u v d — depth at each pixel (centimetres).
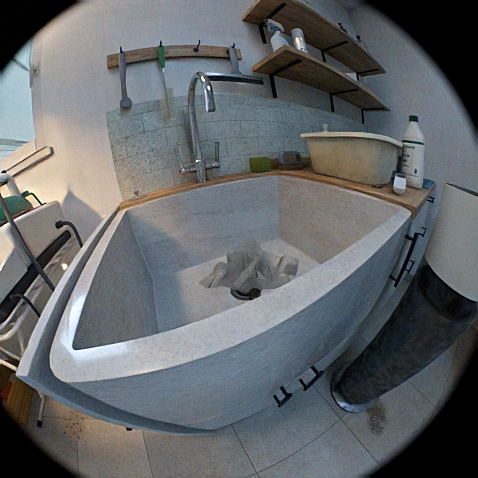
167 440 41.9
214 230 59.9
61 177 42.9
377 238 15.8
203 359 8.7
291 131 69.3
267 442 39.2
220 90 52.4
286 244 66.9
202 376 9.8
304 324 12.1
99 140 44.6
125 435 40.3
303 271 51.2
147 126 48.9
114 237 29.6
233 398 16.2
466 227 10.2
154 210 49.8
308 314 11.5
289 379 23.4
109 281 21.4
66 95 30.7
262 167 62.7
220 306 44.4
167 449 37.6
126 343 9.3
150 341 9.6
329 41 41.3
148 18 26.5
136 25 26.8
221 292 49.1
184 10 28.5
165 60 39.5
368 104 66.7
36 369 5.5
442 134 37.9
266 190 61.5
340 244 42.2
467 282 9.8
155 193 54.4
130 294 28.9
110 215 39.3
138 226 49.6
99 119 41.2
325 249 48.5
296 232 60.5
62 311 12.0
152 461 30.7
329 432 35.1
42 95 25.4
